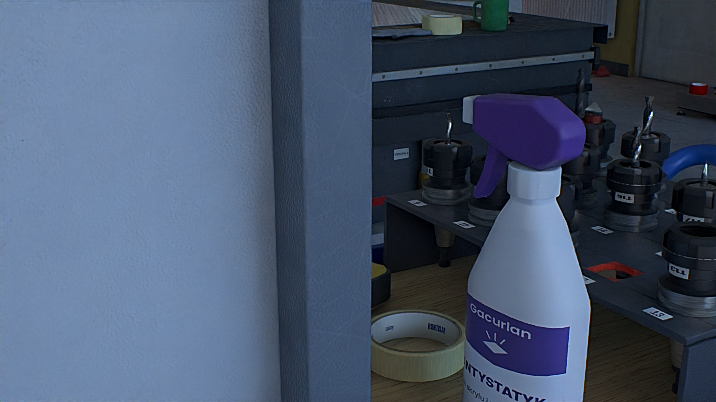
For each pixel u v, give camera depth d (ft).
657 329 2.104
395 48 7.980
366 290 1.186
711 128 17.035
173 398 1.187
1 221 1.014
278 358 1.255
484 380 2.065
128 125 1.060
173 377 1.179
